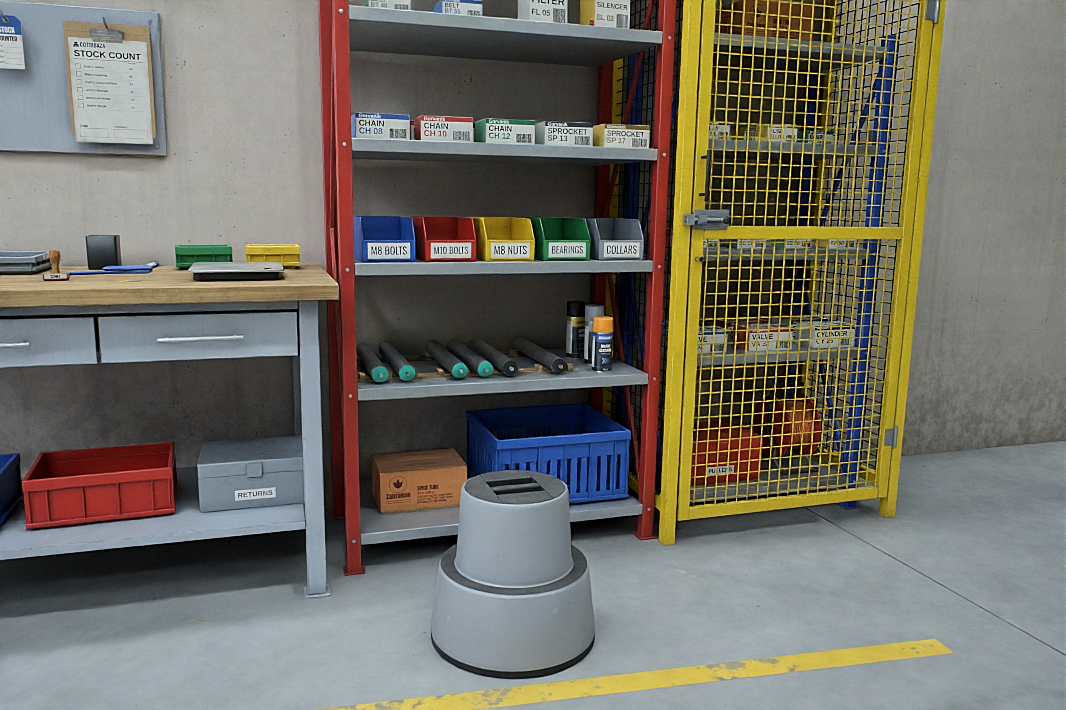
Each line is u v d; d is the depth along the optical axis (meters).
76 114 2.487
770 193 3.305
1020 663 2.063
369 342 2.923
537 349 2.795
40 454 2.400
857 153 2.838
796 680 1.974
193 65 2.602
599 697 1.895
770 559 2.642
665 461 2.698
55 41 2.463
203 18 2.587
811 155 2.880
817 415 3.114
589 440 2.717
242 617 2.229
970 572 2.570
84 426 2.690
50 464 2.426
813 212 3.318
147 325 2.092
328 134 2.693
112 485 2.262
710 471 2.963
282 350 2.203
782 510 3.064
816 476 2.886
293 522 2.299
